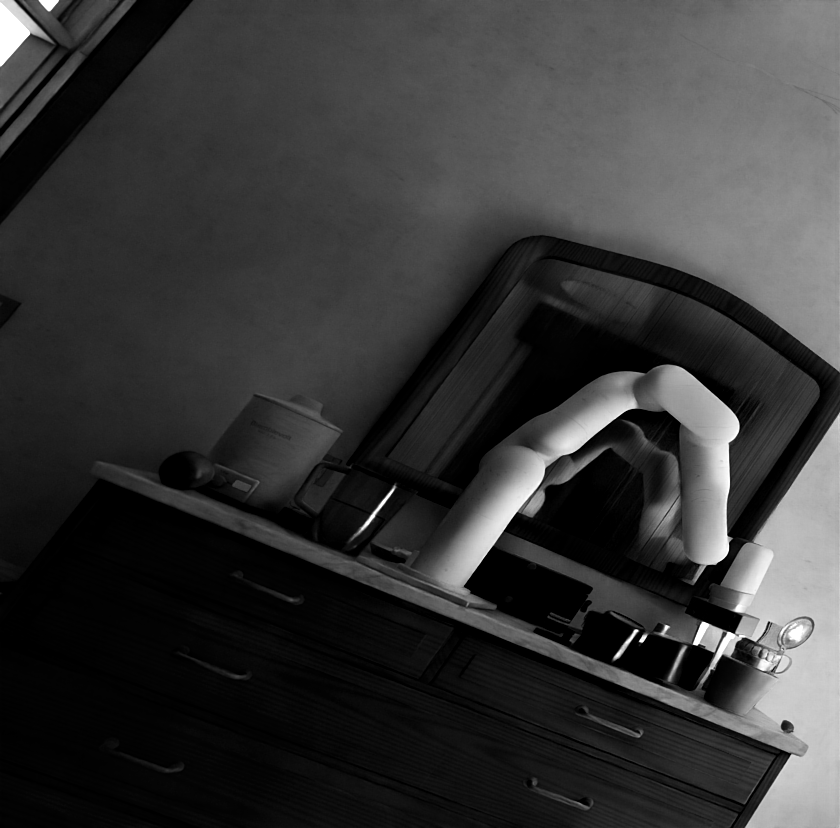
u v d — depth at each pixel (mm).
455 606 1500
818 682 2130
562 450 1644
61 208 1894
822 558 2146
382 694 1491
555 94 2089
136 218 1919
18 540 1850
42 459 1865
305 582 1479
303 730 1467
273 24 1987
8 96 3133
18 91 3146
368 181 2006
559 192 2079
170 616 1437
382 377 1991
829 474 2159
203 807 1432
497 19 2074
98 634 1418
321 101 1997
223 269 1944
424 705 1502
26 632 1404
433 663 1509
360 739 1478
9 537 1847
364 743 1479
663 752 1563
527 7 2087
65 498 1869
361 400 1981
